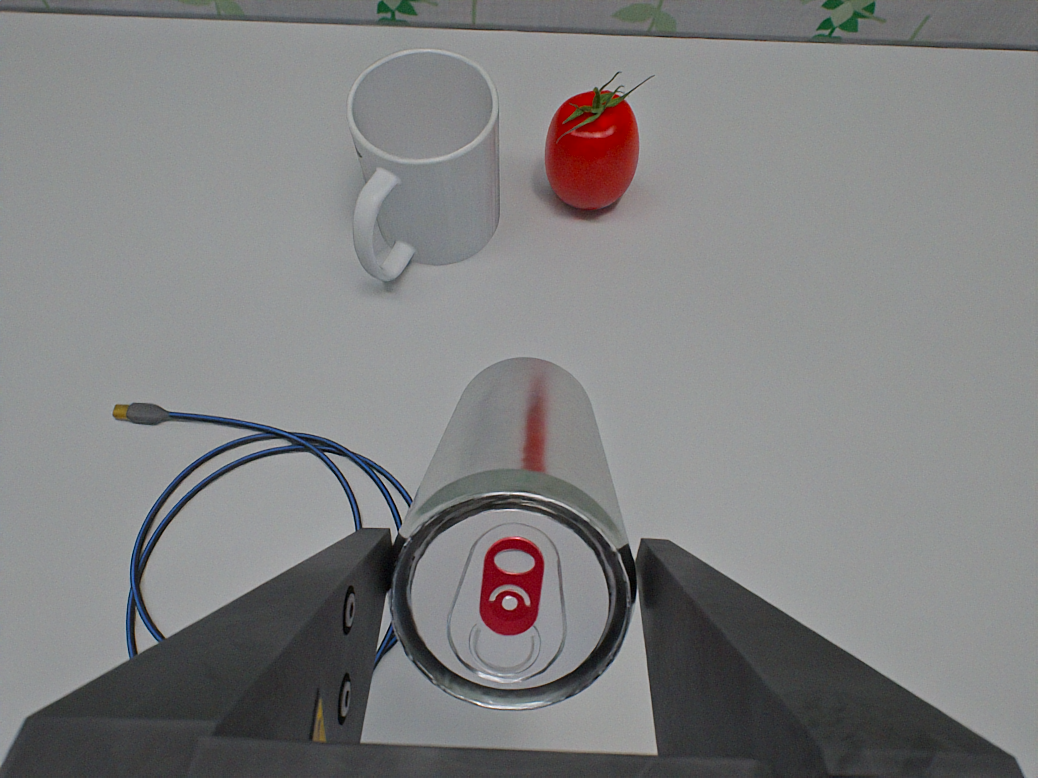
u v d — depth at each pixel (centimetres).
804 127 49.5
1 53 52.3
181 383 41.8
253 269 44.9
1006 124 49.6
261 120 49.7
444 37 52.9
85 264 45.1
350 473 39.7
